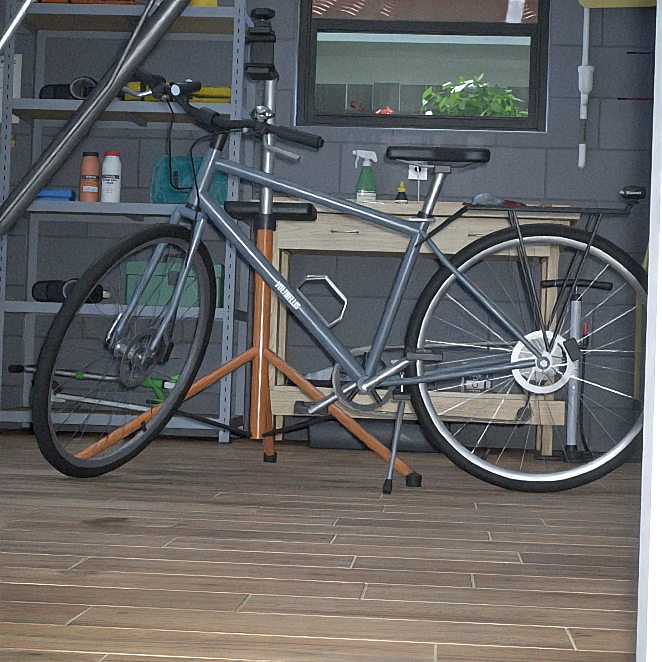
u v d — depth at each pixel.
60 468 3.838
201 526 2.936
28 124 6.228
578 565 2.552
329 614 1.978
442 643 1.803
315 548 2.657
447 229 5.642
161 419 4.169
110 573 2.273
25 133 6.228
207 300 4.135
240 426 6.140
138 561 2.414
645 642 1.025
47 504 3.246
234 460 4.803
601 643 1.838
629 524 3.255
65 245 6.207
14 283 6.218
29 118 6.147
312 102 6.237
